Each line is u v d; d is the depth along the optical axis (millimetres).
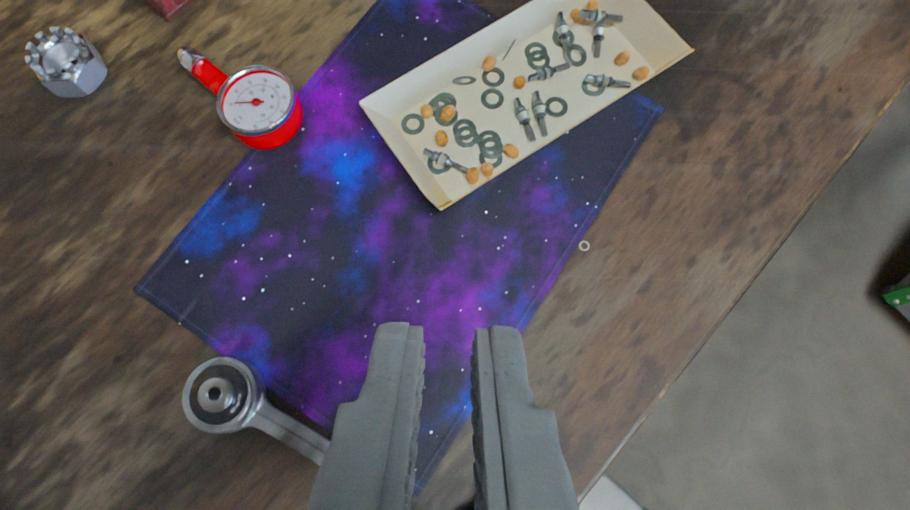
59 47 480
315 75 491
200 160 470
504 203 458
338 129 477
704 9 512
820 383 1321
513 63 494
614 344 427
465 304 434
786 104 485
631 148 471
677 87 489
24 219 456
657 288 439
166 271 442
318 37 504
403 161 437
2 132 478
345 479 89
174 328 431
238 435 409
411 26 505
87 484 400
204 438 408
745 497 1251
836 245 1416
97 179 466
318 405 413
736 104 485
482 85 487
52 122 480
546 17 496
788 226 453
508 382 117
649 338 428
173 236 452
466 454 405
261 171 466
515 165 467
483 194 460
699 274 442
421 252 446
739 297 438
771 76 492
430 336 427
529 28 494
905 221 1433
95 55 481
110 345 427
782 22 508
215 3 514
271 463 403
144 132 478
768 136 476
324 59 498
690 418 1299
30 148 474
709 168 468
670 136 476
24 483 400
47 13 512
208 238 449
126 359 424
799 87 489
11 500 397
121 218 456
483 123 477
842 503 1248
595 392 417
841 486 1257
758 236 451
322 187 462
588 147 472
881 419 1298
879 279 1391
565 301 436
